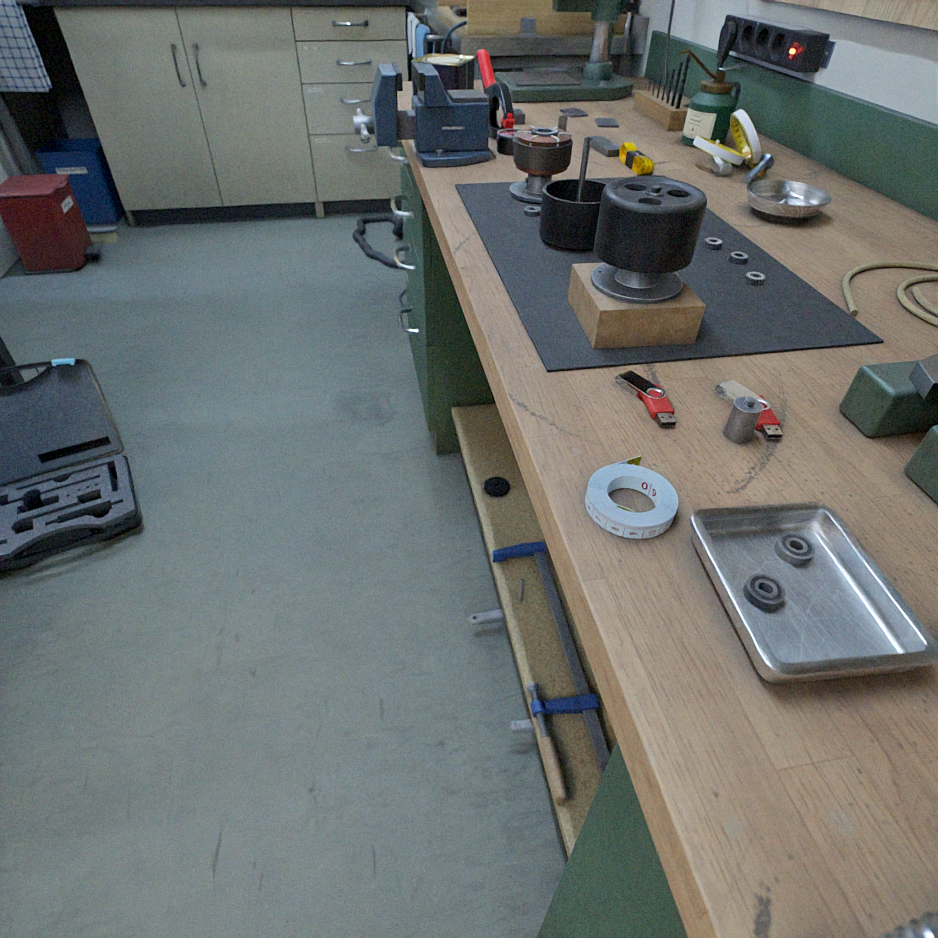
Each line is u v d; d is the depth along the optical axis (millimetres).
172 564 1388
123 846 967
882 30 914
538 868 952
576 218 709
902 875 261
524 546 1205
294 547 1430
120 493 1458
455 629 1270
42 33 2784
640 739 305
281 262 2606
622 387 530
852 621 351
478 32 1581
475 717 1131
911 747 302
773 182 876
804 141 1068
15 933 883
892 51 901
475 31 1578
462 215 836
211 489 1570
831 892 256
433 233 1273
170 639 1244
